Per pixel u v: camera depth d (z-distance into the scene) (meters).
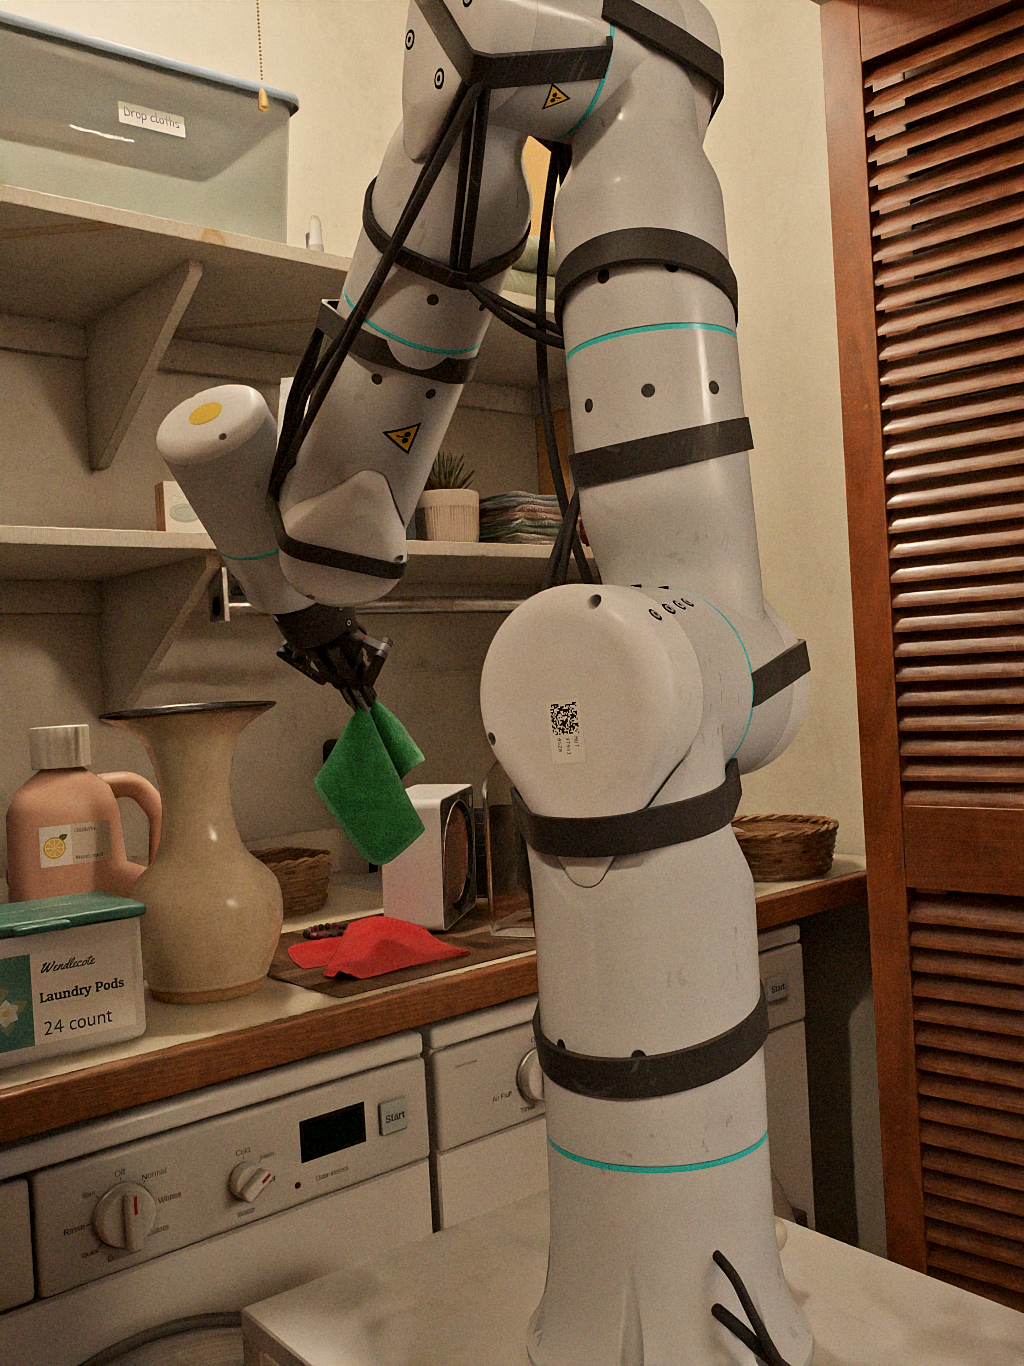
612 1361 0.637
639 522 0.710
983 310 1.492
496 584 2.219
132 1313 1.014
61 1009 1.021
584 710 0.628
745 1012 0.657
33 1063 1.008
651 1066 0.630
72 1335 0.981
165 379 1.838
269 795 1.929
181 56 1.871
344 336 0.786
